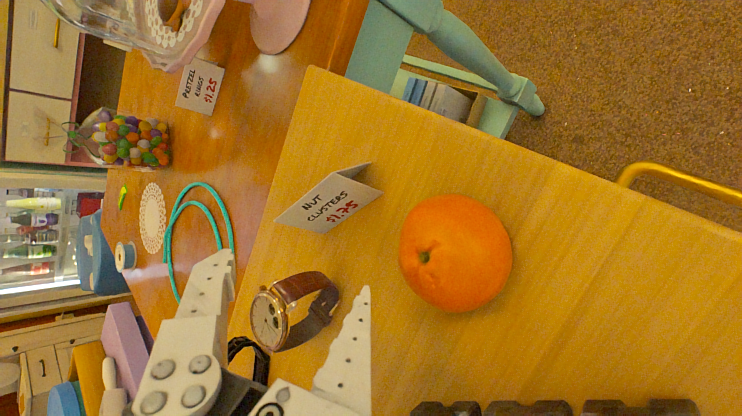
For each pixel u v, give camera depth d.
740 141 0.679
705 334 0.134
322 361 0.272
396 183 0.228
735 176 0.683
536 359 0.173
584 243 0.160
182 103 0.453
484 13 1.011
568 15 0.872
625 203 0.150
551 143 0.894
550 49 0.898
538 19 0.917
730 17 0.689
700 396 0.135
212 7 0.250
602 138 0.824
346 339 0.131
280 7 0.352
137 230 0.666
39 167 1.557
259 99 0.403
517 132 0.948
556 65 0.888
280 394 0.102
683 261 0.138
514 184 0.180
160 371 0.099
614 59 0.810
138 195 0.664
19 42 1.313
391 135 0.231
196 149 0.506
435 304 0.163
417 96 0.749
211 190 0.464
